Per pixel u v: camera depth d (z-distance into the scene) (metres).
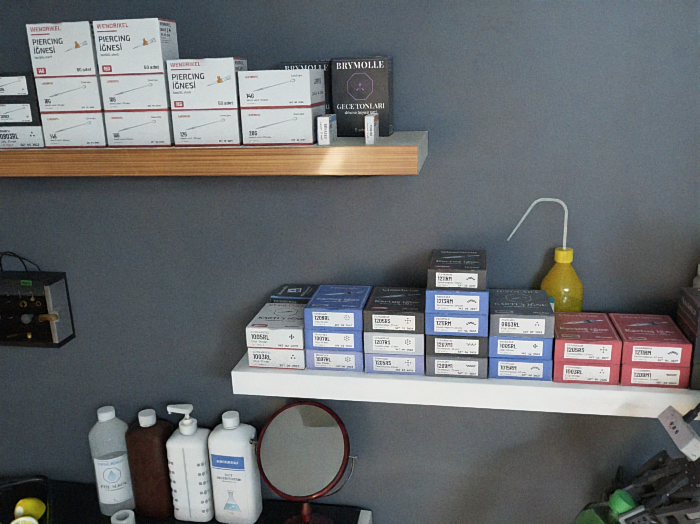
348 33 1.161
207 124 1.029
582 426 1.290
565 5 1.088
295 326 1.111
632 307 1.208
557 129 1.144
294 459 1.256
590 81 1.114
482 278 1.024
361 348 1.093
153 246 1.344
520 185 1.182
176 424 1.456
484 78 1.142
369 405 1.359
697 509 0.829
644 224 1.163
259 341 1.116
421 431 1.354
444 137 1.182
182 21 1.206
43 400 1.501
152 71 1.021
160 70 1.018
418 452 1.369
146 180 1.306
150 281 1.367
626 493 0.920
